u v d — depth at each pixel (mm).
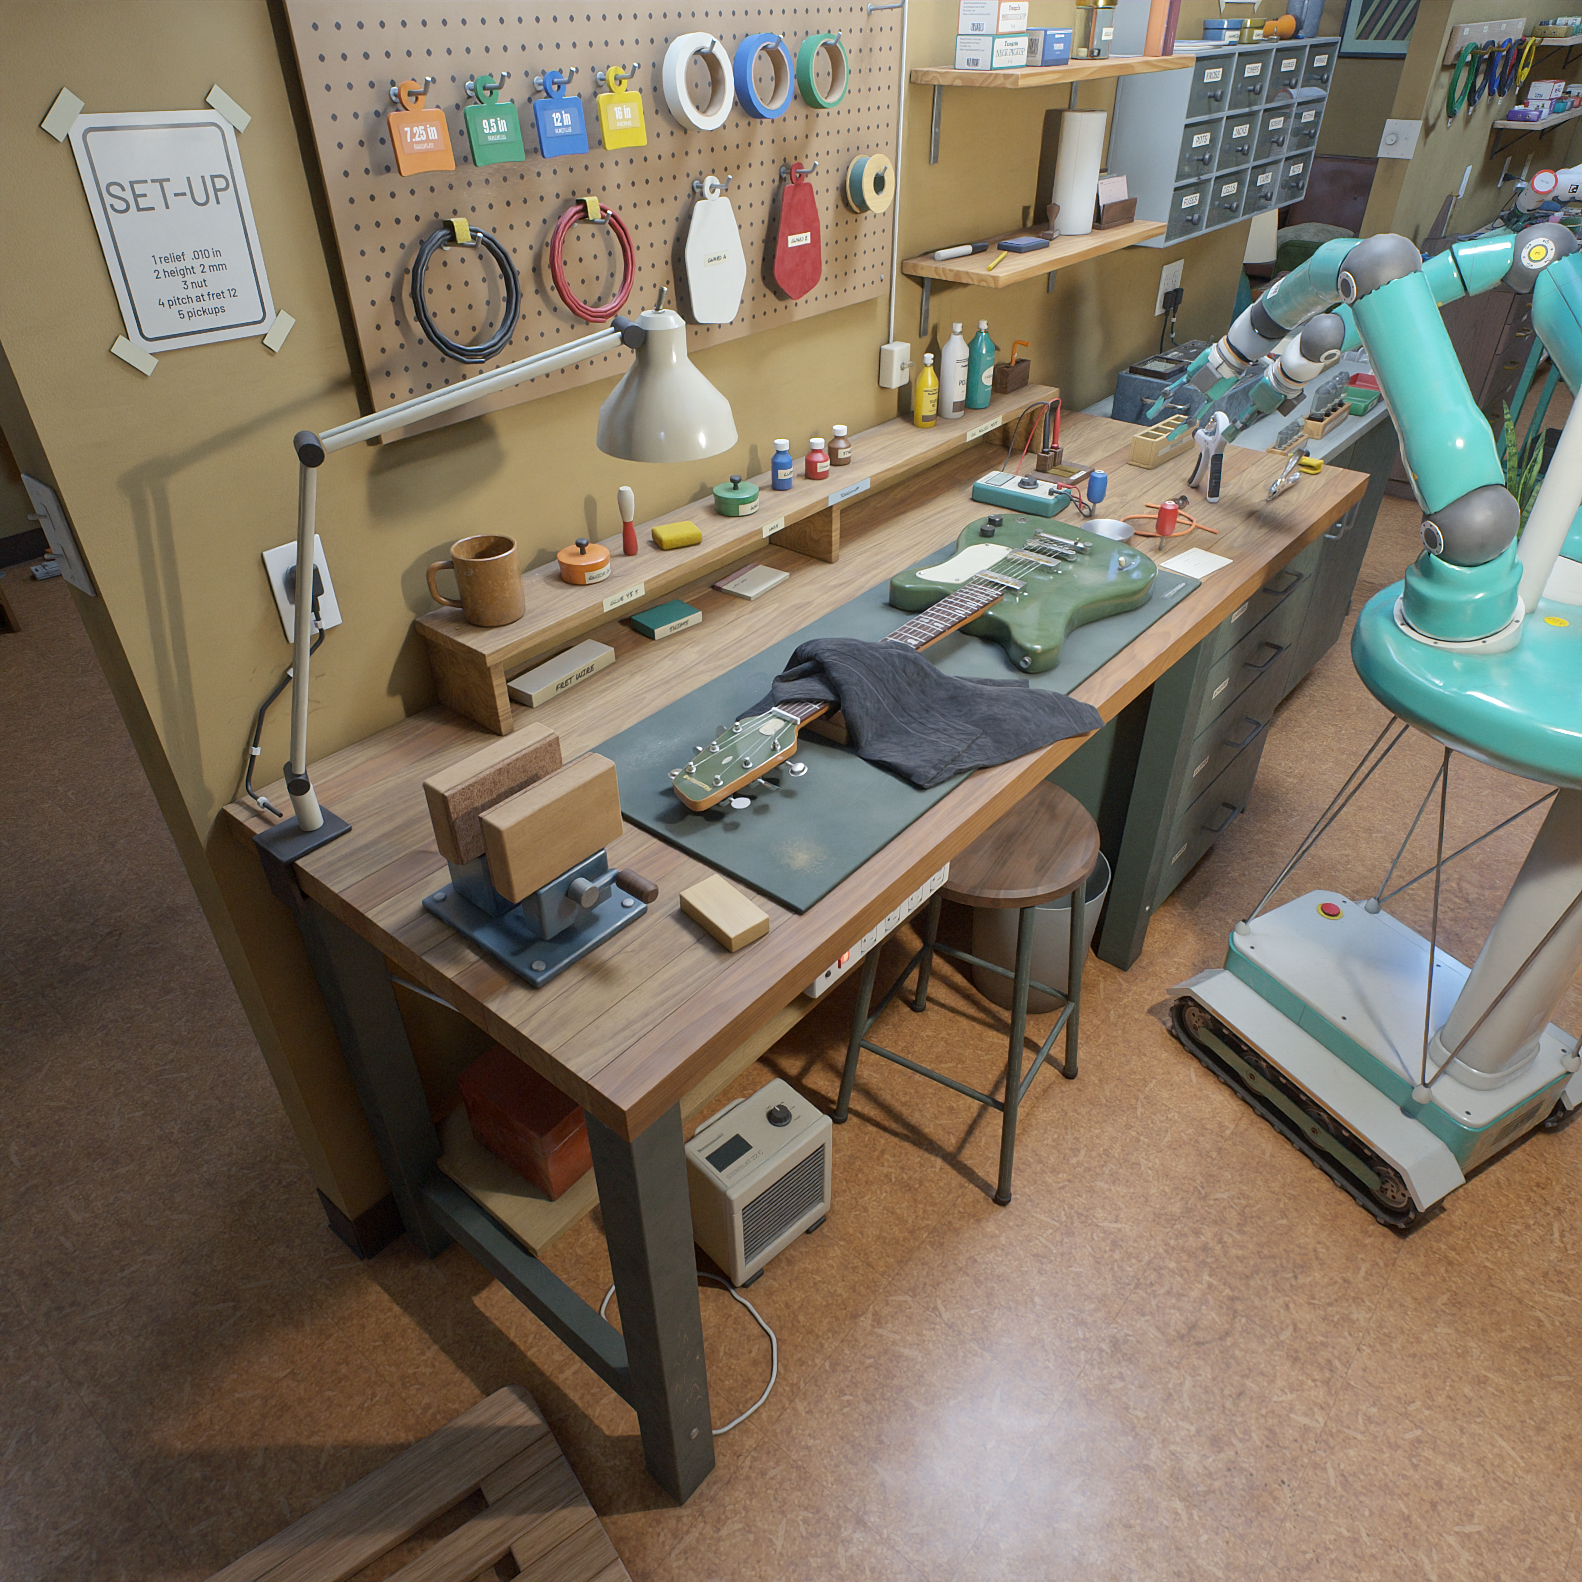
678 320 1157
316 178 1158
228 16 1045
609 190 1410
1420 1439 1601
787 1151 1707
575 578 1518
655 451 1169
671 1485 1520
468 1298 1784
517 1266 1622
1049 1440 1603
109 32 981
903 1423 1624
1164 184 2295
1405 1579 1461
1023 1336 1727
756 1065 2164
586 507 1605
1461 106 3917
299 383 1223
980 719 1434
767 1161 1693
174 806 1340
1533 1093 1832
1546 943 1650
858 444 1983
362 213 1185
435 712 1509
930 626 1561
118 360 1081
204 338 1130
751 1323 1747
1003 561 1764
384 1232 1848
